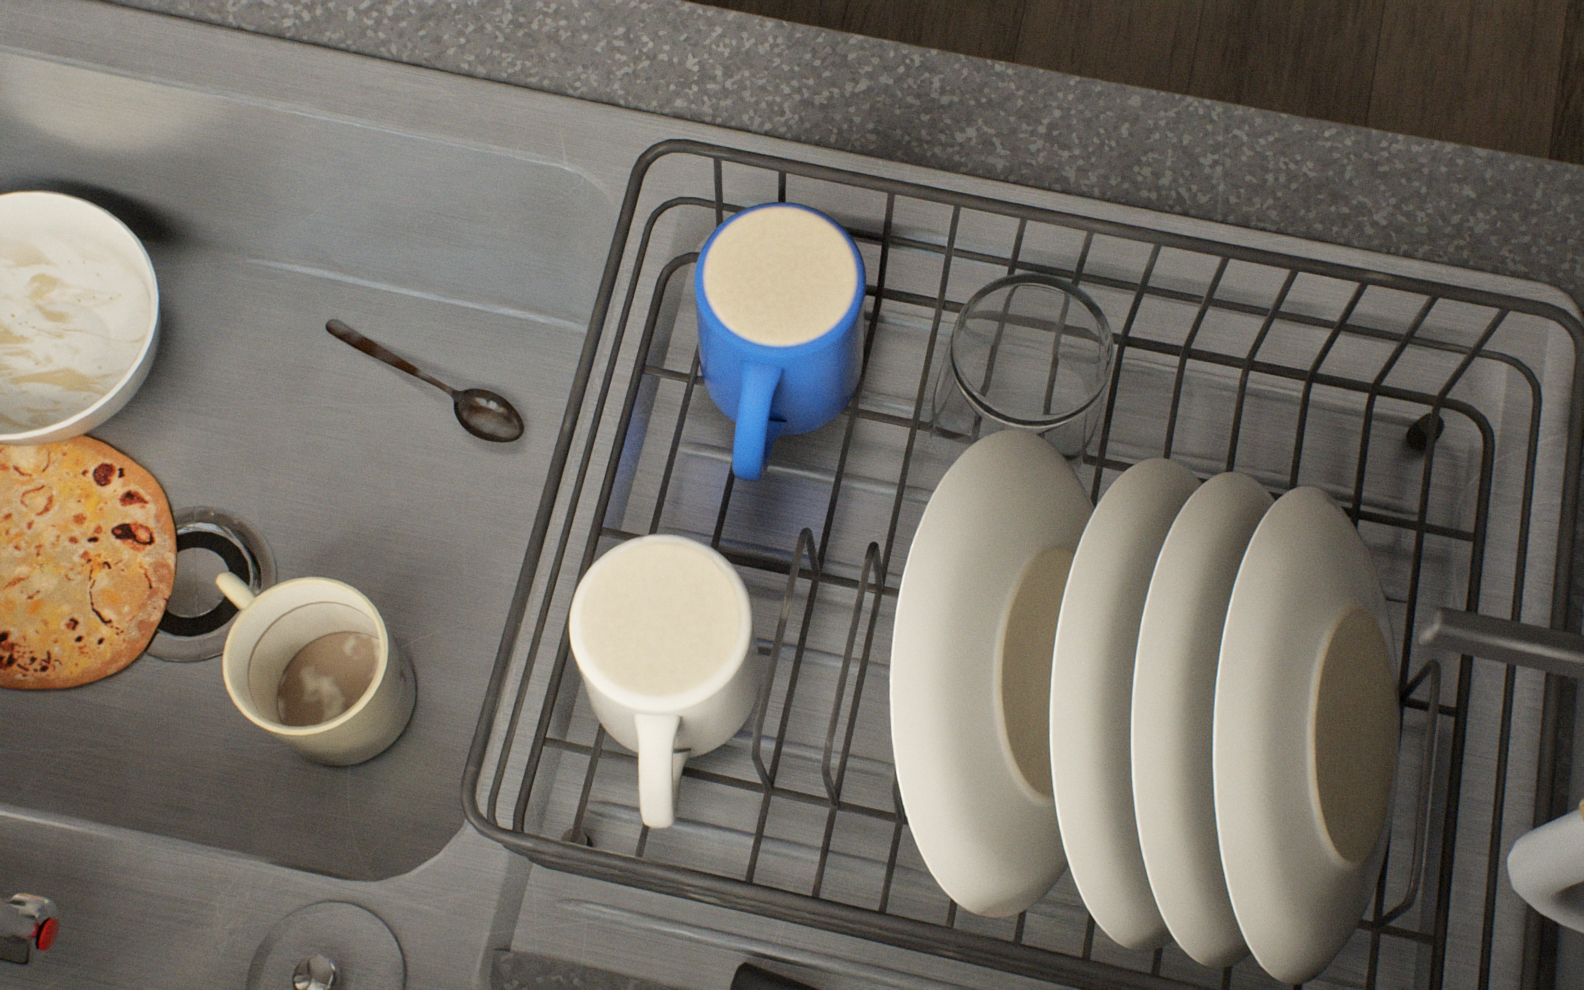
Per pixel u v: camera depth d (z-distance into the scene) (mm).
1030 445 816
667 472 935
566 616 931
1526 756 908
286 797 1075
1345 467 963
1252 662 734
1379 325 984
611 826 904
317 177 1083
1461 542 950
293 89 1026
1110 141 1019
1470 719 915
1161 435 969
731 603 814
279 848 1066
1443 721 920
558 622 930
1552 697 796
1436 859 897
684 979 881
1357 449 966
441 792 1076
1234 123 1023
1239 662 732
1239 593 742
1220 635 756
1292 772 745
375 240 1135
